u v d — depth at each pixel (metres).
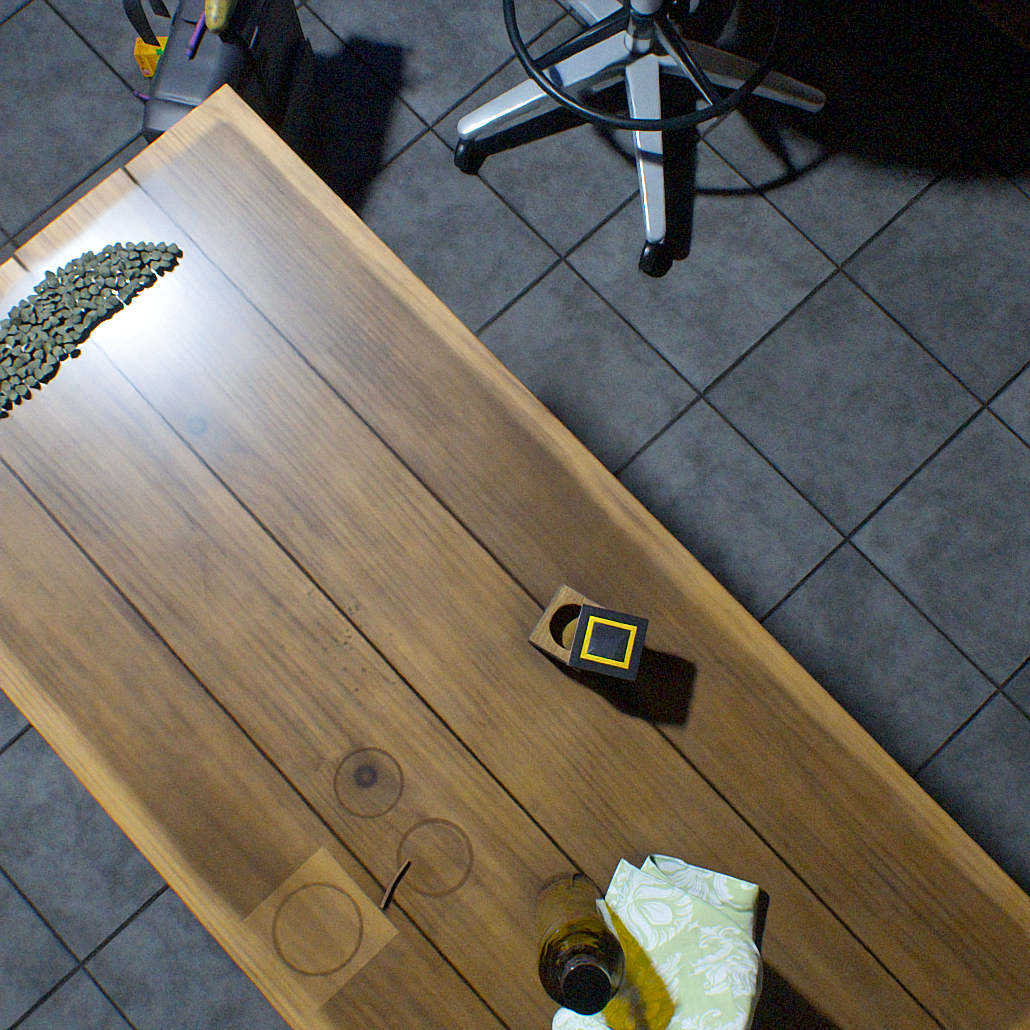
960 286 1.848
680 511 1.778
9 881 1.678
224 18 1.414
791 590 1.757
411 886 0.965
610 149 1.891
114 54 1.922
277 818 0.975
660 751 0.986
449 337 1.056
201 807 0.977
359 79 1.915
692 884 0.961
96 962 1.654
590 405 1.810
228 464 1.033
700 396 1.818
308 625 1.007
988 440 1.801
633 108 1.762
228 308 1.060
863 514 1.779
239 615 1.008
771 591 1.755
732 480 1.787
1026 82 1.915
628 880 0.953
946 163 1.888
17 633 1.004
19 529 1.021
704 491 1.784
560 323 1.836
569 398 1.813
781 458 1.795
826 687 1.728
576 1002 0.679
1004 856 1.684
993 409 1.812
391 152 1.890
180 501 1.026
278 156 1.089
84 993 1.646
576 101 1.629
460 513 1.025
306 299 1.062
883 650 1.739
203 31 1.452
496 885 0.966
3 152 1.889
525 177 1.881
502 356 1.825
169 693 0.995
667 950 0.890
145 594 1.011
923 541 1.771
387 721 0.991
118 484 1.029
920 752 1.711
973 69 1.919
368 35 1.930
